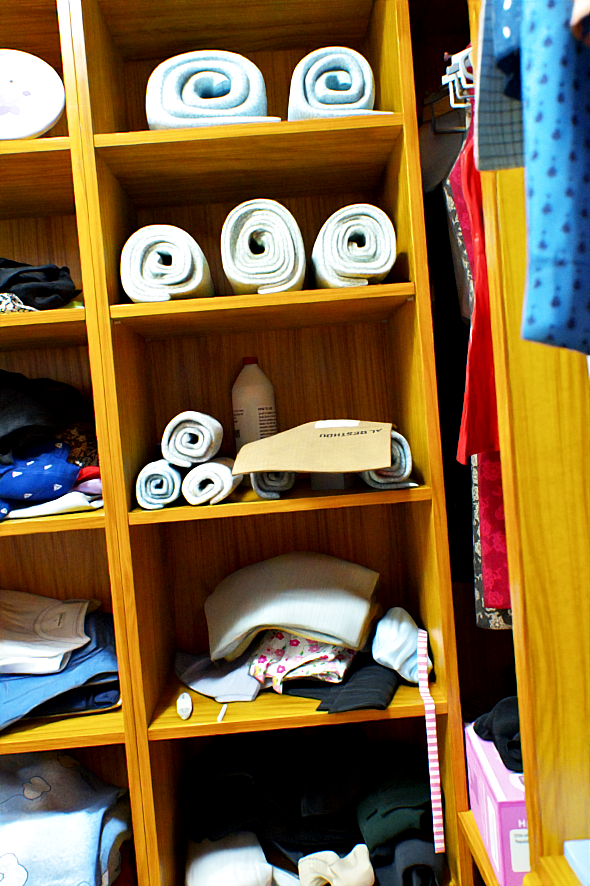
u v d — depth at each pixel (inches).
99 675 54.82
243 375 62.33
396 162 53.60
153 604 56.99
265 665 55.97
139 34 59.81
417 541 57.88
